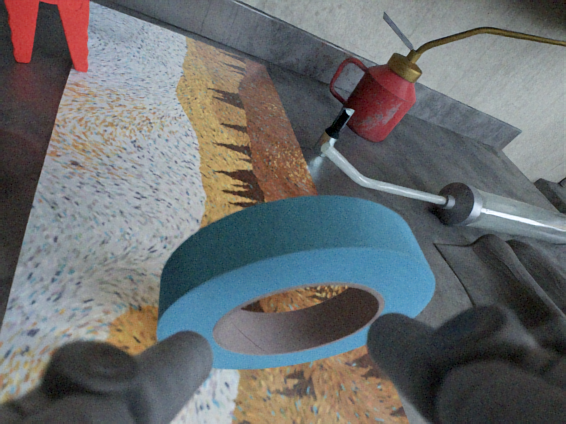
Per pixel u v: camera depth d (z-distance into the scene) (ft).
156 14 1.435
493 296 1.254
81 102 0.914
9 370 0.497
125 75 1.082
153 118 1.009
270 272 0.380
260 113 1.326
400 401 0.776
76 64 0.968
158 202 0.820
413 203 1.450
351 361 0.784
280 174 1.128
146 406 0.191
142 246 0.725
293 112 1.482
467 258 1.348
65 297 0.593
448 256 1.294
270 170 1.118
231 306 0.430
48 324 0.556
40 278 0.594
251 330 0.613
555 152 3.244
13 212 0.651
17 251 0.610
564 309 1.335
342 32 1.807
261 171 1.093
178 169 0.924
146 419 0.190
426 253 1.241
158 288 0.682
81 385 0.165
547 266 1.389
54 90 0.907
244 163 1.077
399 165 1.641
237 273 0.370
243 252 0.370
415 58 1.477
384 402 0.755
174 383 0.218
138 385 0.193
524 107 2.628
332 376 0.736
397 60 1.470
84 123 0.873
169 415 0.204
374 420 0.716
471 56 2.130
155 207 0.807
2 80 0.847
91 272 0.641
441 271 1.210
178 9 1.440
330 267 0.394
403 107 1.537
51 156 0.764
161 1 1.402
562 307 1.340
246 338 0.595
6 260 0.593
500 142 2.724
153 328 0.628
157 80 1.146
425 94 2.139
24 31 0.861
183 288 0.393
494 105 2.530
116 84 1.032
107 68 1.062
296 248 0.360
